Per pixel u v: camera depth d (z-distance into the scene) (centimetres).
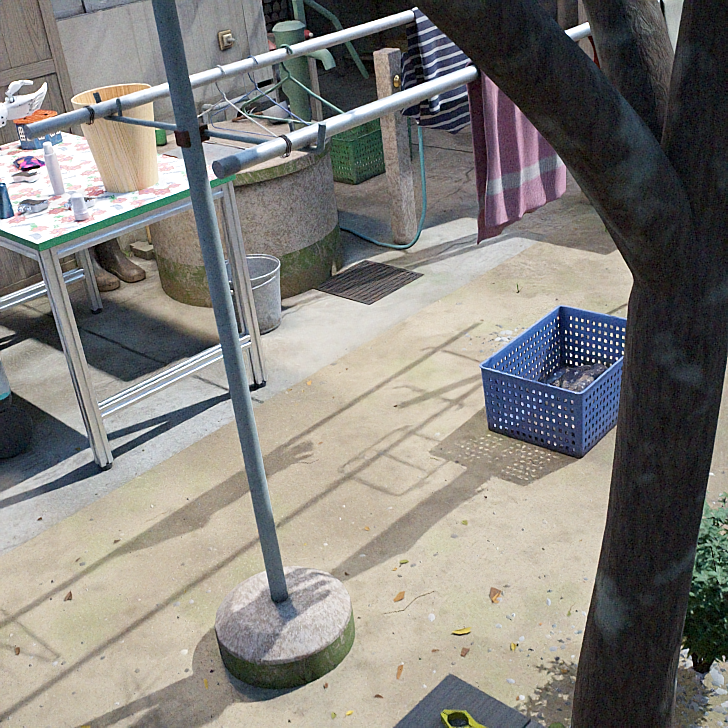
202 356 348.8
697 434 151.6
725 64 124.3
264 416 352.0
